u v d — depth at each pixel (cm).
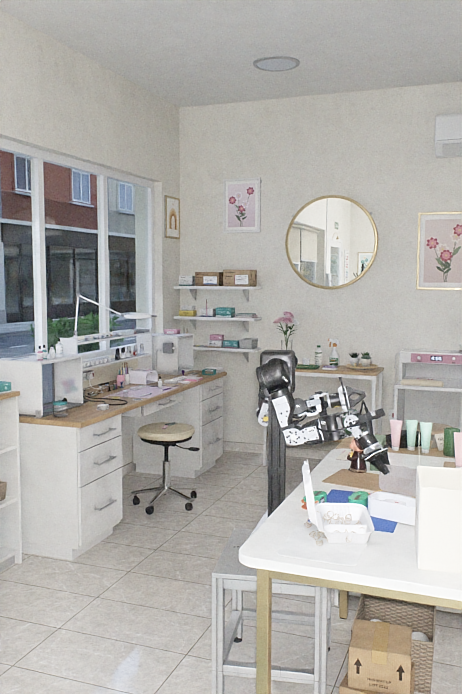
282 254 576.1
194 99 569.6
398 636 235.5
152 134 552.7
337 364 554.8
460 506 178.2
